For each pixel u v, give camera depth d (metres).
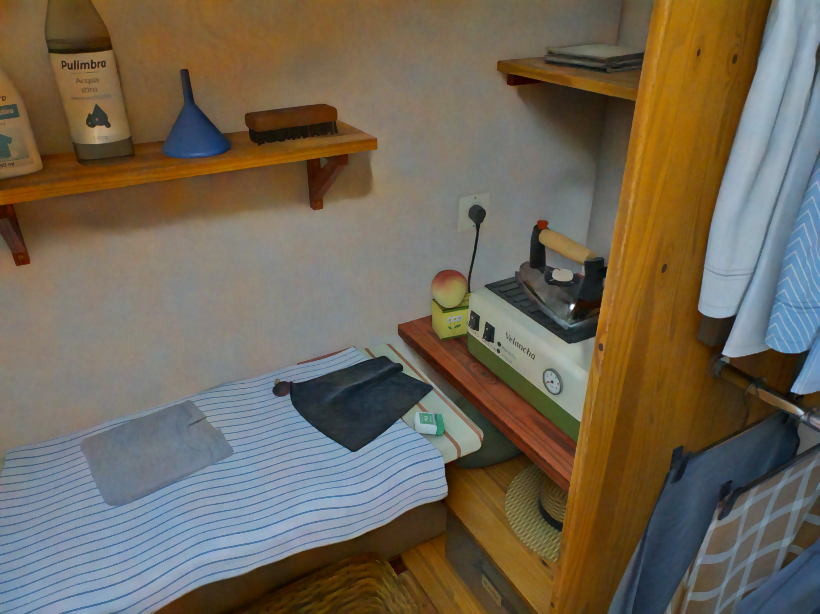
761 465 1.132
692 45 0.700
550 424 1.135
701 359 1.016
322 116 1.033
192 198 1.089
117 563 0.860
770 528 1.060
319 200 1.190
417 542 1.853
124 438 1.057
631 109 1.432
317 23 1.070
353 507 0.971
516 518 1.449
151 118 1.002
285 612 1.578
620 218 0.782
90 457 1.013
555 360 1.066
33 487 0.983
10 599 0.811
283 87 1.087
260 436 1.090
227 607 1.564
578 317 1.107
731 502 0.898
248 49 1.032
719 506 0.904
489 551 1.373
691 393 1.049
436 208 1.365
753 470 1.129
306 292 1.288
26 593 0.819
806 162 0.688
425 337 1.396
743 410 1.183
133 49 0.949
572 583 1.127
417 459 1.032
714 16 0.698
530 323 1.153
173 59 0.982
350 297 1.350
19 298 1.016
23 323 1.036
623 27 1.396
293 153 0.979
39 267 1.012
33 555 0.871
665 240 0.829
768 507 1.015
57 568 0.853
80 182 0.844
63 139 0.952
